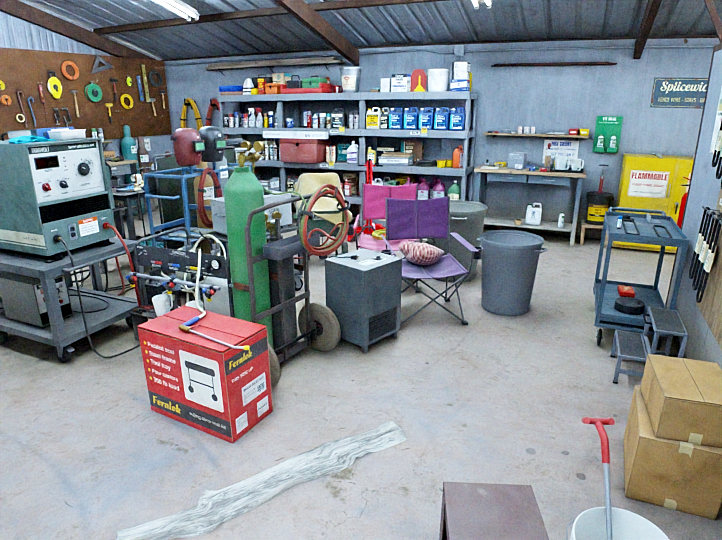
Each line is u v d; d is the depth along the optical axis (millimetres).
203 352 2439
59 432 2610
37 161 3024
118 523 2030
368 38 6683
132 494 2191
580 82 5984
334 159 7024
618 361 3025
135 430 2638
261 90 7149
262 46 7383
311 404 2884
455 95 6056
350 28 6405
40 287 3330
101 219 3485
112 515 2071
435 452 2474
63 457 2419
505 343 3617
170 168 4749
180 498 2173
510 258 3896
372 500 2168
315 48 7273
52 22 6470
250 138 8108
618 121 5933
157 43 7664
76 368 3270
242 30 6789
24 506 2104
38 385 3060
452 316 4090
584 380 3114
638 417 2180
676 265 3931
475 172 6824
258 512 2101
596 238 6444
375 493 2209
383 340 3675
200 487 2240
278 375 2912
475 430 2641
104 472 2323
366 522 2050
